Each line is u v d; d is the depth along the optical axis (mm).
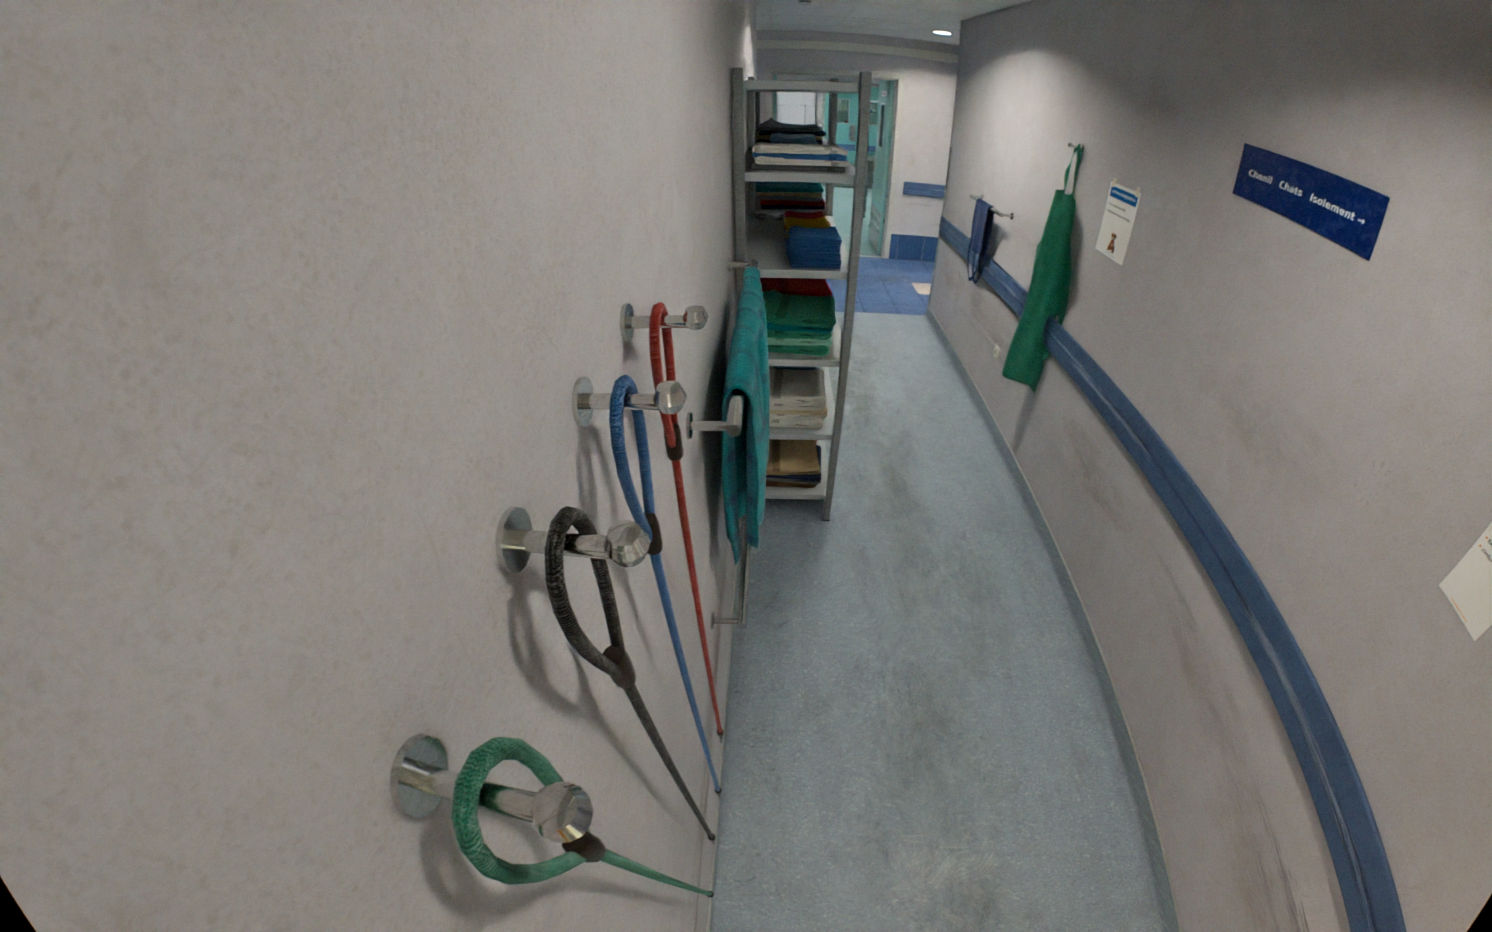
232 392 87
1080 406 1943
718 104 1062
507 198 225
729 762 1511
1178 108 1102
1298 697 683
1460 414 355
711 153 988
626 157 417
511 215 232
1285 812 600
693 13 664
